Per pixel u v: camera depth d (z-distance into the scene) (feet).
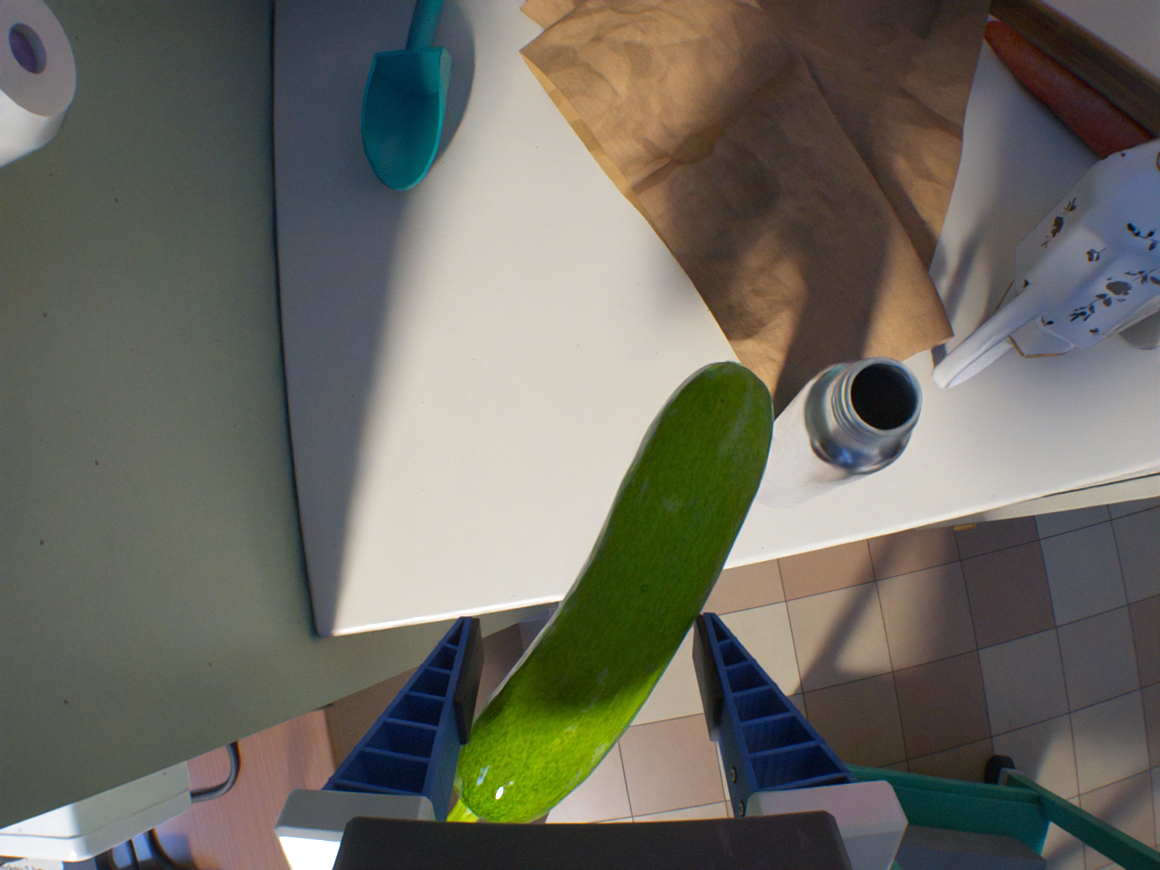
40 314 0.642
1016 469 1.022
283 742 1.367
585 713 0.499
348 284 1.215
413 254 1.207
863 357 0.955
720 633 0.550
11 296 0.601
